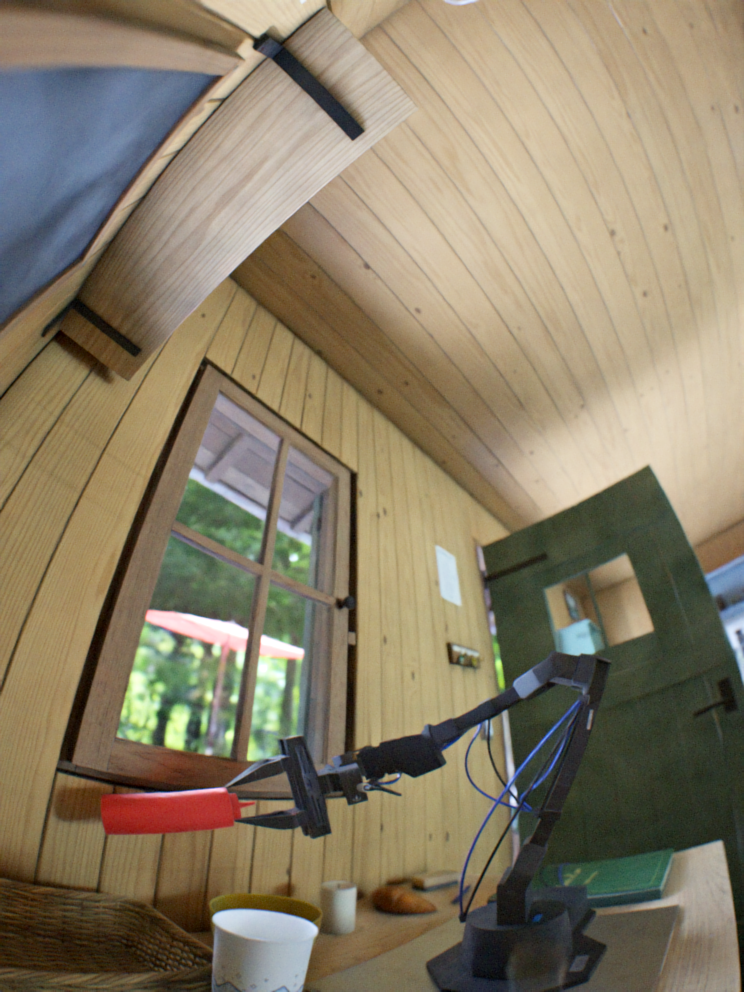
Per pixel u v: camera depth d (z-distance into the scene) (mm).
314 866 420
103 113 179
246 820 323
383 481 1361
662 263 1116
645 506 1232
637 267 1142
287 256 1227
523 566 1485
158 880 275
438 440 1730
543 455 1777
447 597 1279
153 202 499
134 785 385
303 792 368
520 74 820
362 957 201
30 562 453
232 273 1270
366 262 1231
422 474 1647
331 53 374
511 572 1509
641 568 1128
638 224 1045
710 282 1126
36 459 539
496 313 1315
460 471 1865
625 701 869
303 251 1216
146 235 531
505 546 1633
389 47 815
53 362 644
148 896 247
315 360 1437
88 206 293
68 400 637
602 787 727
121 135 231
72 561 505
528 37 748
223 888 313
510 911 185
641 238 1073
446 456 1797
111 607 524
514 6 698
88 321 629
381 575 1071
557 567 1390
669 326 1274
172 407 826
